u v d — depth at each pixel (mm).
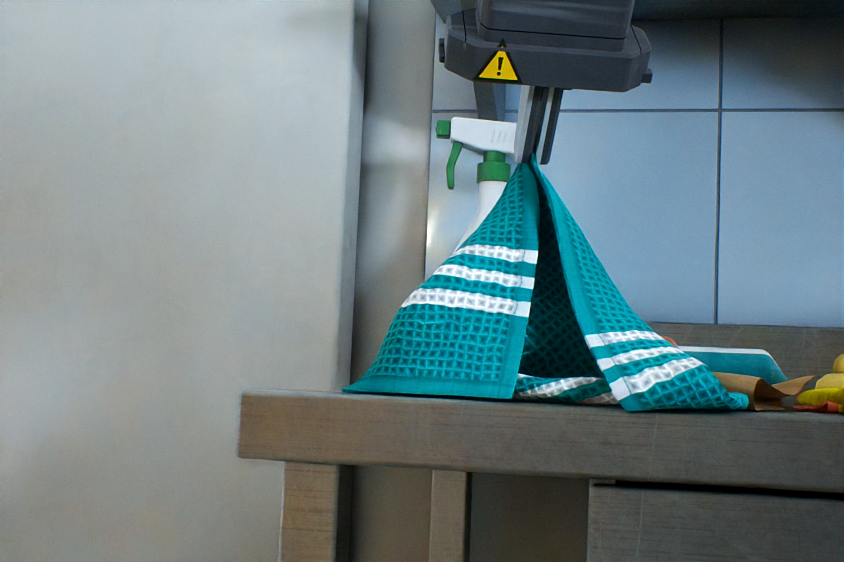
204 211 1240
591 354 698
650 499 641
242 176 1235
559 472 649
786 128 1202
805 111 1201
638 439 642
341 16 1231
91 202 1266
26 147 1288
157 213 1250
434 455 663
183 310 1234
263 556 1191
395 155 1286
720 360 1047
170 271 1241
